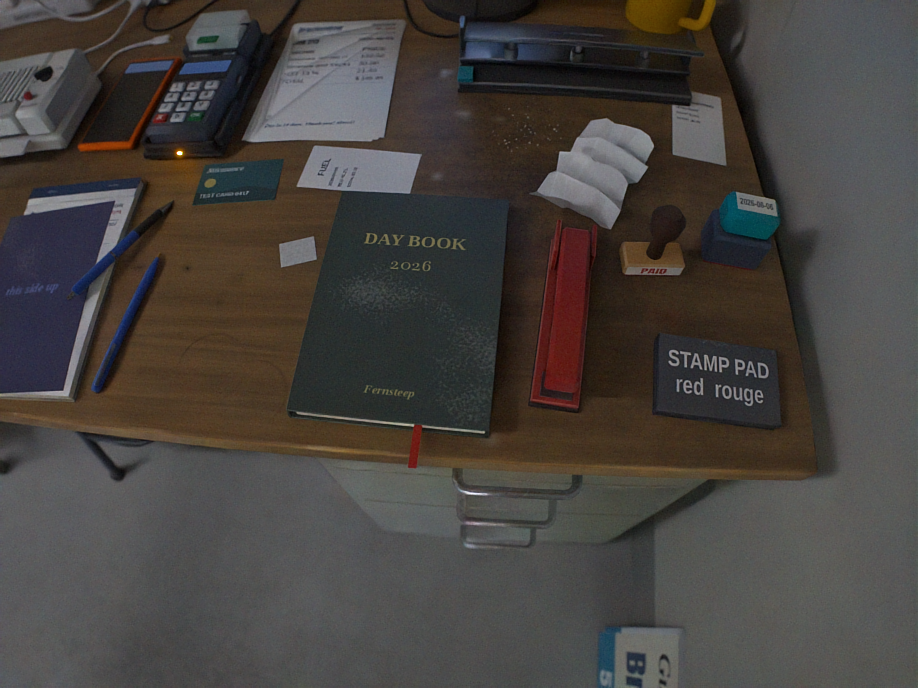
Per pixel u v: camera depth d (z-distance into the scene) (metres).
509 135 0.556
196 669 0.997
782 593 0.503
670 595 0.830
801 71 0.502
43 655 0.996
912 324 0.353
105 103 0.595
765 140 0.594
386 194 0.502
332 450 0.425
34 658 0.992
